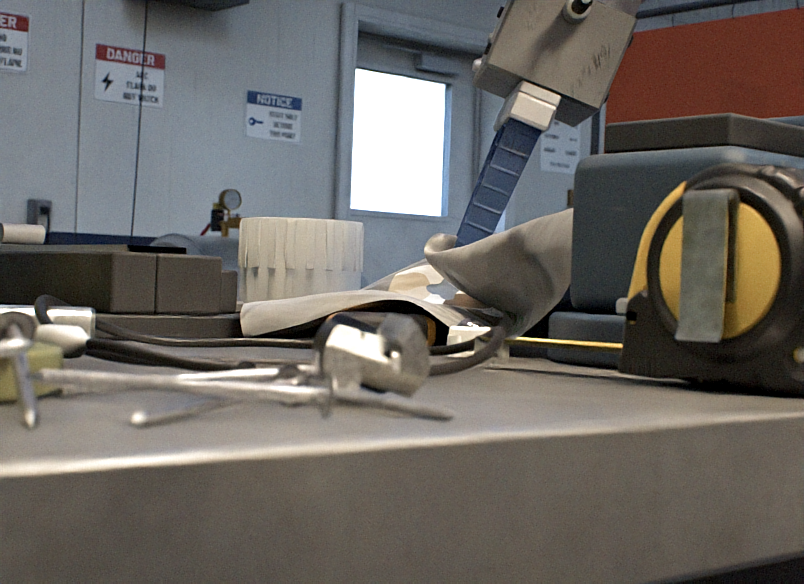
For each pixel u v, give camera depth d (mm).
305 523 230
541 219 568
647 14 3899
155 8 4906
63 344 409
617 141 518
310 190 5413
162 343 536
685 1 7026
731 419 316
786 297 364
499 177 605
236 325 617
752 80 3634
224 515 219
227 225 4655
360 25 5619
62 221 4690
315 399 268
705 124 487
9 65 4534
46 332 411
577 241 520
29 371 284
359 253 744
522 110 593
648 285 400
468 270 593
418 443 249
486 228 612
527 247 568
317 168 5432
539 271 564
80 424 244
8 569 194
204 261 604
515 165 603
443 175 6197
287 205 5339
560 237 554
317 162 5431
